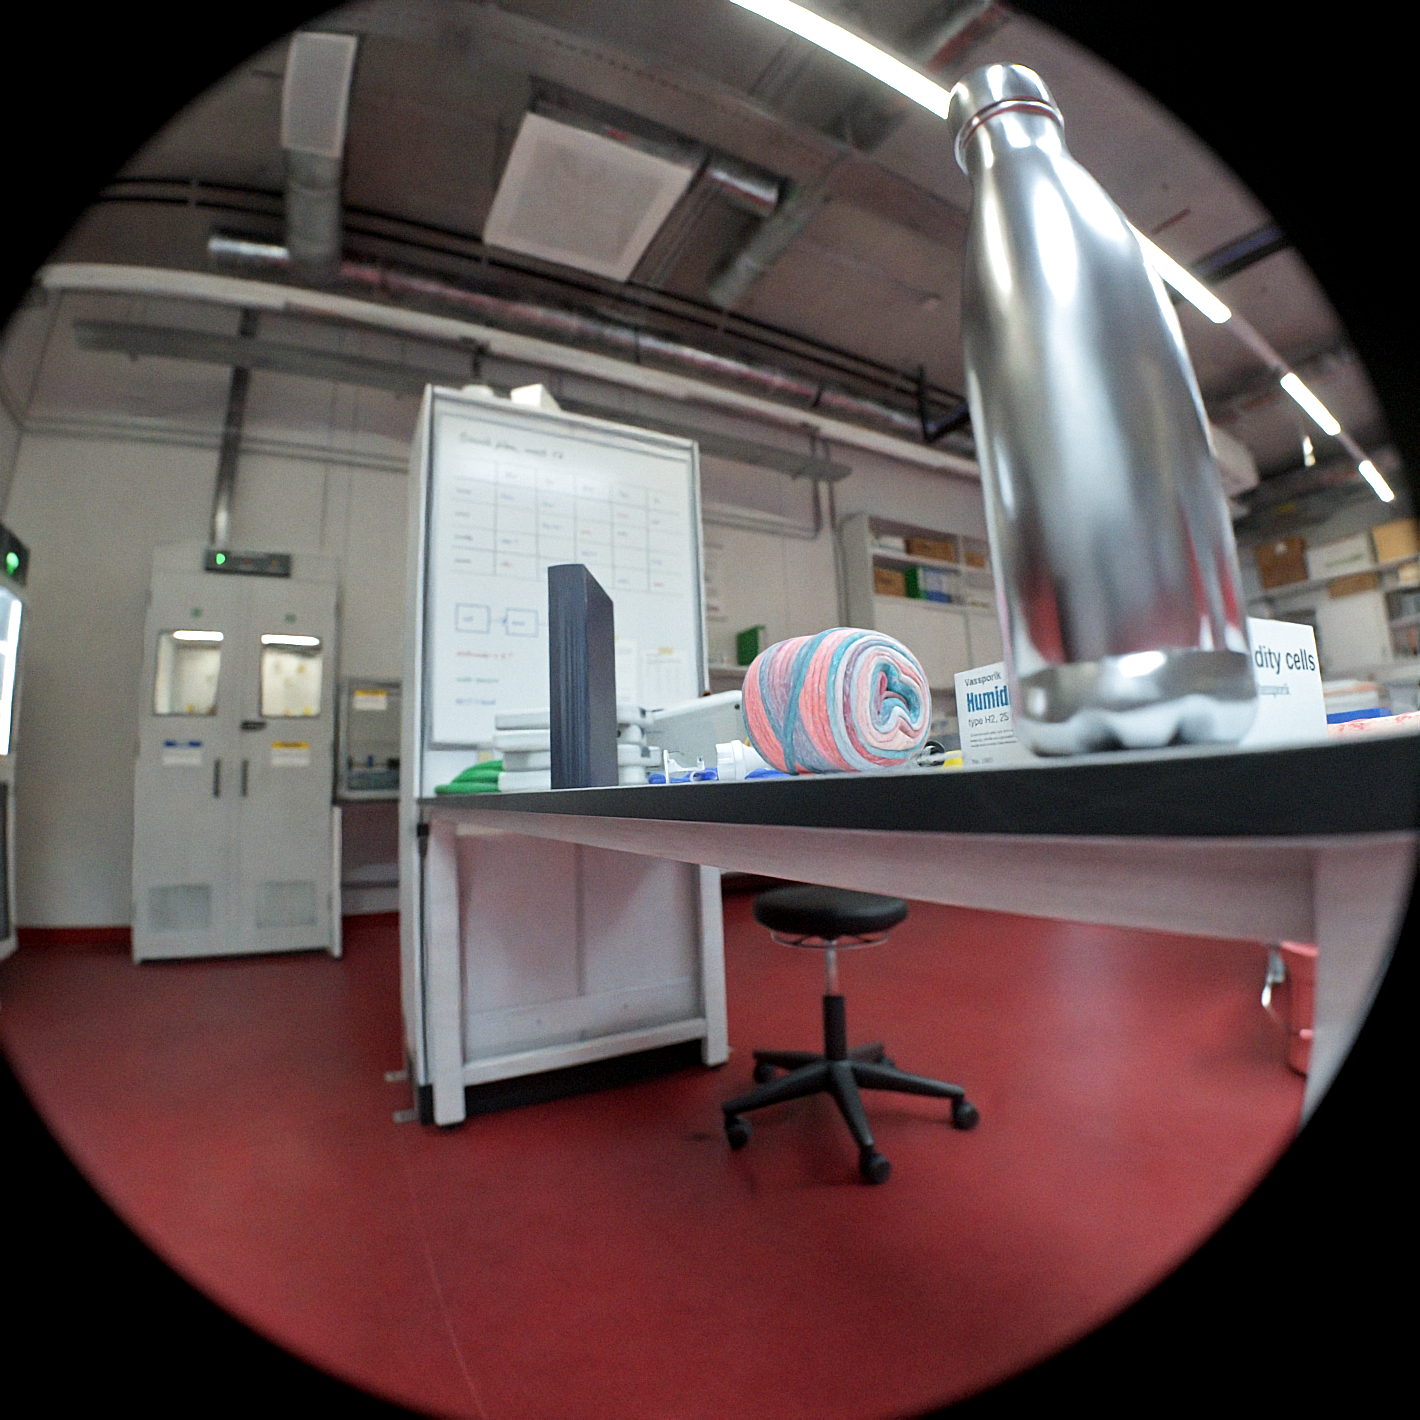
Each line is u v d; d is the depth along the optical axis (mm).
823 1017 1421
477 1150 1306
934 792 192
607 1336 784
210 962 2847
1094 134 2750
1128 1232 872
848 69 2548
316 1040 1929
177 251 3235
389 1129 1385
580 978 1627
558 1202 1119
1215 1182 934
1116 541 167
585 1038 1609
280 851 3066
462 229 3399
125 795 3208
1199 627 158
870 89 2434
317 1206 1068
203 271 3430
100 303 3390
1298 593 6303
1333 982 120
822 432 4187
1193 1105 1234
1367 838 99
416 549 1660
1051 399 180
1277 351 4315
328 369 3509
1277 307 3812
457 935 1462
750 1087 1589
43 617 3120
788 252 3689
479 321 4167
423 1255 953
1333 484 5449
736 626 5137
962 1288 826
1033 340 184
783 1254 953
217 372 3689
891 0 2182
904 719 337
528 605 1694
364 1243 972
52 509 3192
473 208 3263
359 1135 1350
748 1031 1981
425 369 3676
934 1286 840
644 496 1901
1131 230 184
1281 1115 1078
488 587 1653
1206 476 167
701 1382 693
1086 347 174
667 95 2158
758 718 352
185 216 3004
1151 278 177
